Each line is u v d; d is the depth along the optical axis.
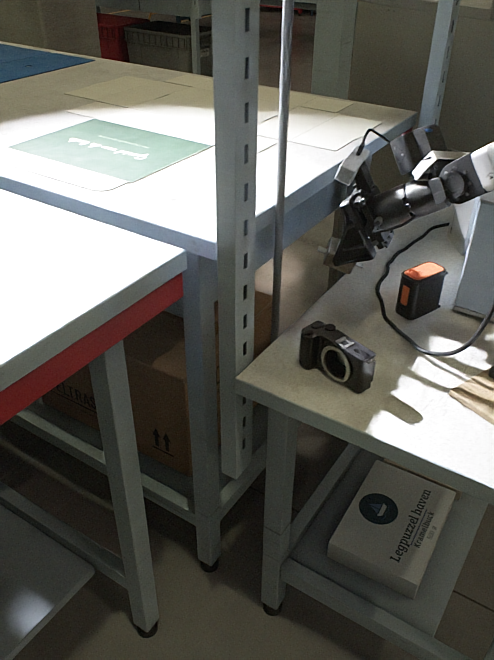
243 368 0.952
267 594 1.324
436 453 0.810
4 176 1.058
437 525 1.309
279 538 1.198
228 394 0.968
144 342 1.414
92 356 0.756
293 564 1.261
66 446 1.544
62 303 0.727
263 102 1.460
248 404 1.012
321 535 1.344
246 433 1.043
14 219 0.916
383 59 1.736
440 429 0.847
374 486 1.394
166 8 4.164
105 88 1.548
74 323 0.702
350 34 3.318
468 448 0.818
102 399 0.939
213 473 1.270
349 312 1.086
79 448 1.520
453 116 1.628
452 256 1.264
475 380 0.917
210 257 0.882
